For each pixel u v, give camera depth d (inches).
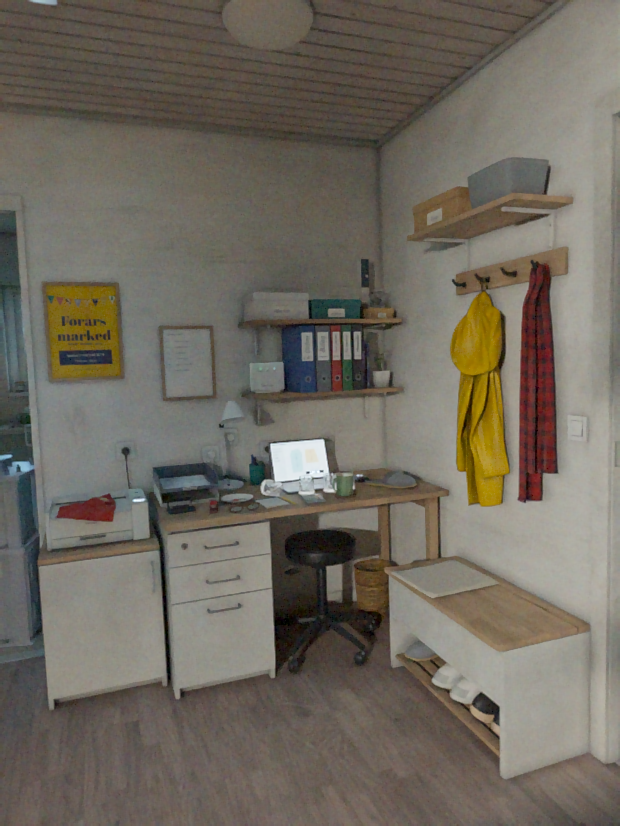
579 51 75.04
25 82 94.52
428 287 111.60
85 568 93.50
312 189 122.49
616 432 74.00
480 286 95.69
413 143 113.45
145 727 88.77
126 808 72.66
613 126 70.65
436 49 88.85
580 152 75.87
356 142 124.28
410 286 117.79
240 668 98.43
